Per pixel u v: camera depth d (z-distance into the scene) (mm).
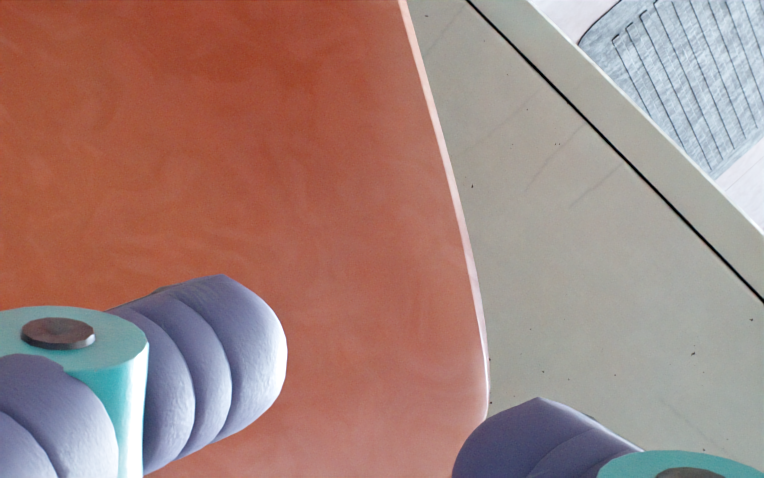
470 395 681
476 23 958
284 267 670
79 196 637
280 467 624
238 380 155
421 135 729
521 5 953
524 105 935
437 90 953
